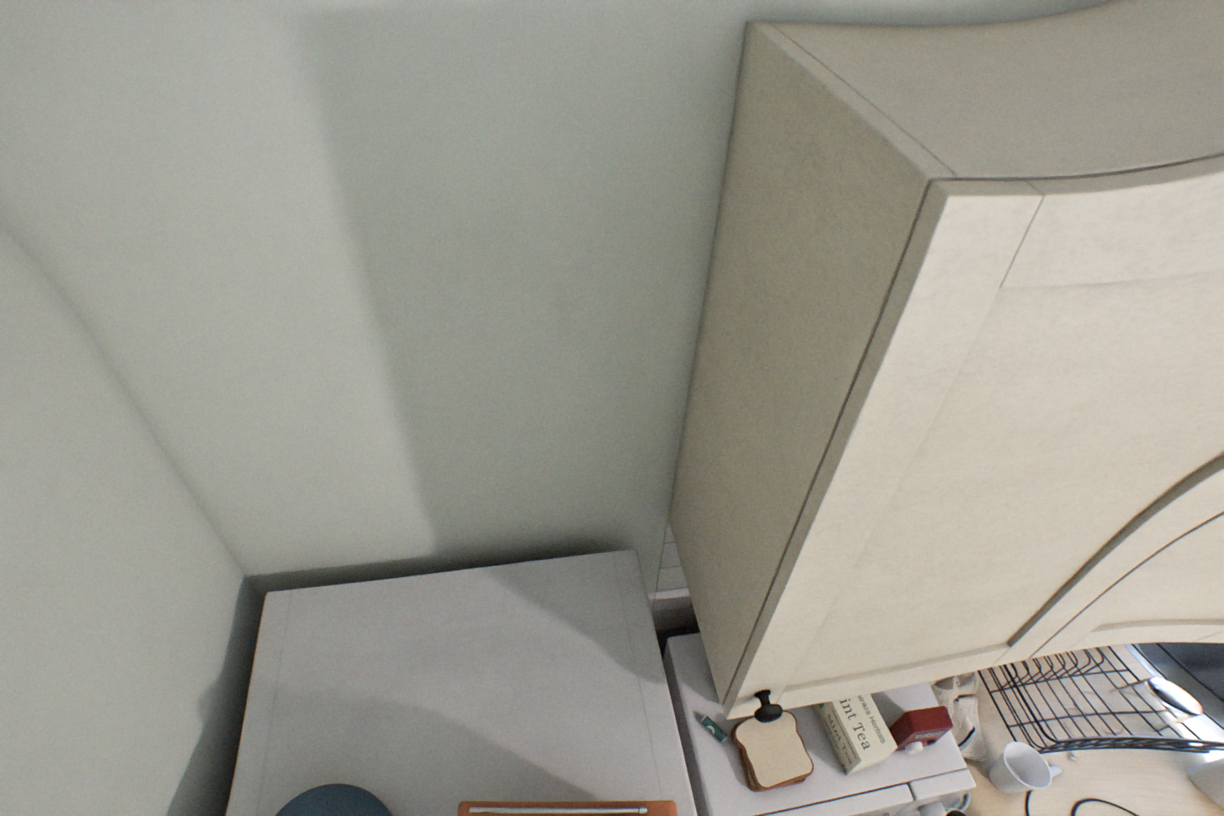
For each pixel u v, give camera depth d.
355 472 0.857
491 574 0.959
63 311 0.615
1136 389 0.473
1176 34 0.488
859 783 1.012
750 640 0.695
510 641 0.887
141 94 0.506
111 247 0.589
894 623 0.705
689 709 1.098
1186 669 1.306
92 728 0.606
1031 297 0.387
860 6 0.540
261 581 0.998
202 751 0.782
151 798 0.681
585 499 0.975
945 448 0.485
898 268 0.371
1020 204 0.327
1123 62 0.464
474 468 0.887
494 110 0.563
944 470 0.506
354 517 0.922
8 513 0.535
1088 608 0.768
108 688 0.627
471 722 0.811
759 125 0.538
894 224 0.365
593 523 1.022
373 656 0.868
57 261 0.591
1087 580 0.704
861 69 0.452
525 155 0.595
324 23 0.492
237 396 0.739
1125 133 0.378
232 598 0.928
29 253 0.584
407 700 0.828
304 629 0.891
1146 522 0.620
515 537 1.016
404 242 0.638
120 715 0.641
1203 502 0.602
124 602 0.664
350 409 0.779
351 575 1.021
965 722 1.301
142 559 0.707
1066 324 0.409
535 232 0.651
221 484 0.835
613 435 0.883
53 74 0.496
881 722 1.006
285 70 0.511
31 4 0.472
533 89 0.555
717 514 0.764
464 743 0.793
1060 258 0.358
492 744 0.793
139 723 0.668
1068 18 0.556
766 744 1.033
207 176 0.560
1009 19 0.567
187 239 0.597
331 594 0.931
